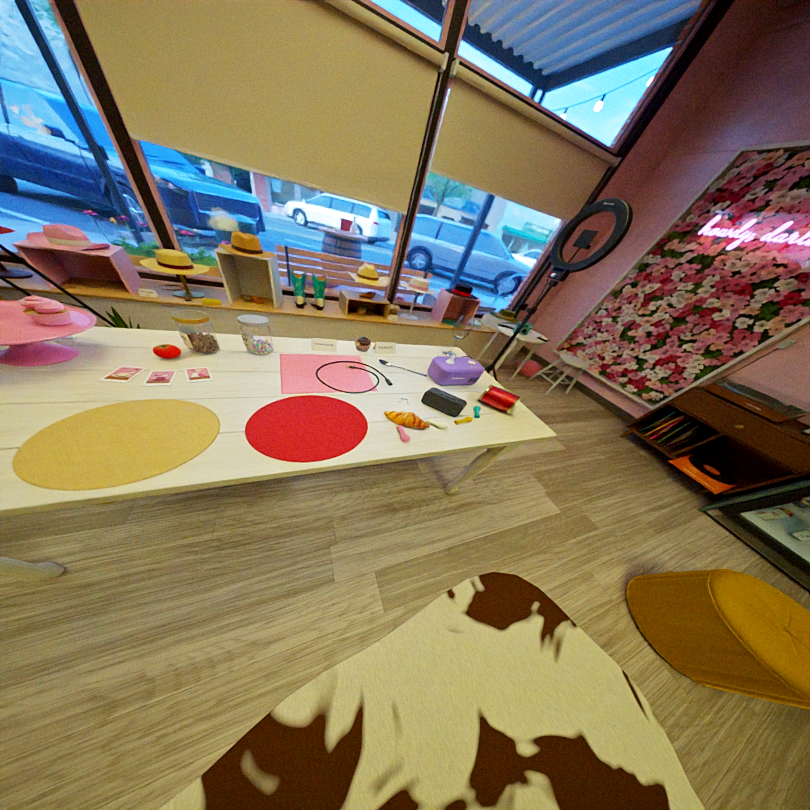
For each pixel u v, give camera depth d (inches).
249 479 19.22
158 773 22.01
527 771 26.14
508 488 57.03
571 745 28.20
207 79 47.68
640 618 38.96
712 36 61.25
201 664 27.36
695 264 75.72
